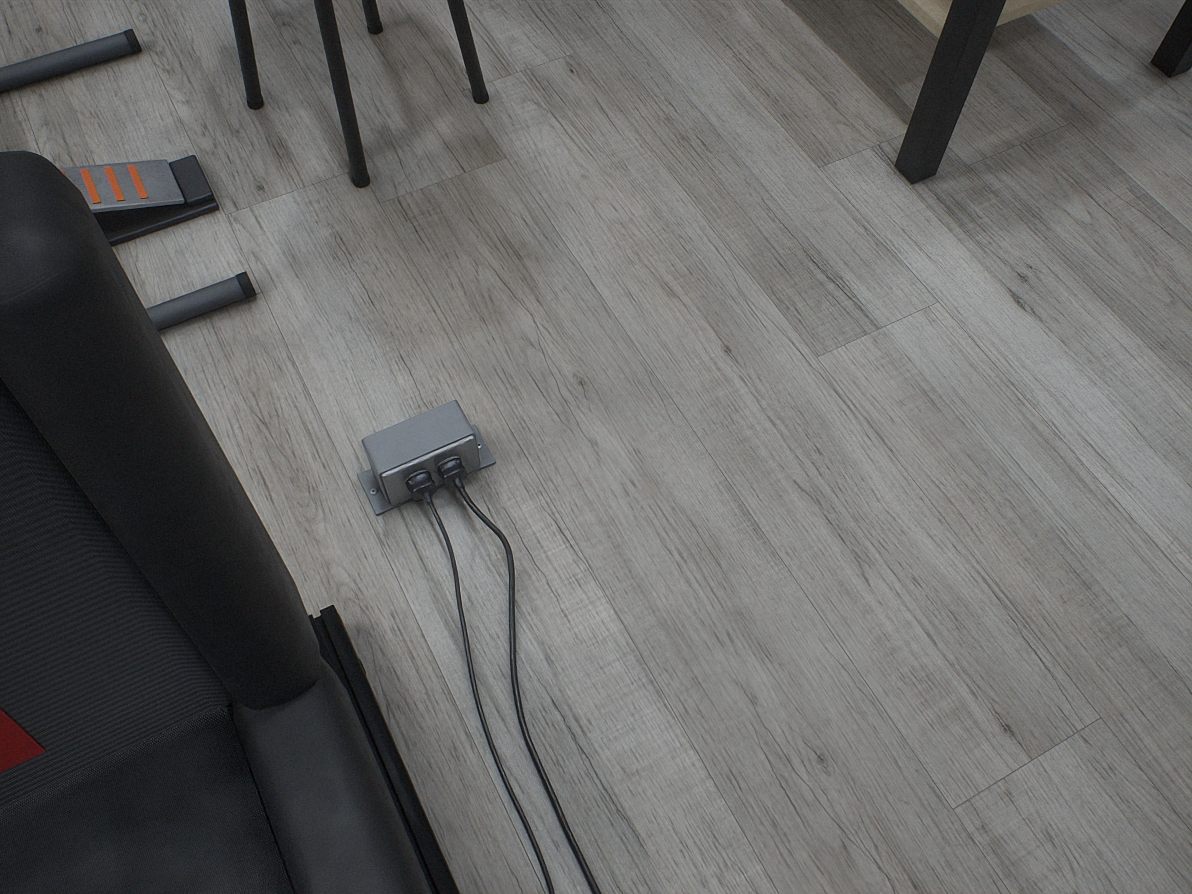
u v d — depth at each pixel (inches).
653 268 54.65
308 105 60.67
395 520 46.61
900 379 51.20
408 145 59.09
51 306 20.74
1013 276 54.83
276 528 46.29
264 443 48.59
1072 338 52.75
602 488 47.67
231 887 31.27
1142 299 54.18
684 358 51.62
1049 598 45.23
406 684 42.68
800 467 48.46
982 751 41.70
